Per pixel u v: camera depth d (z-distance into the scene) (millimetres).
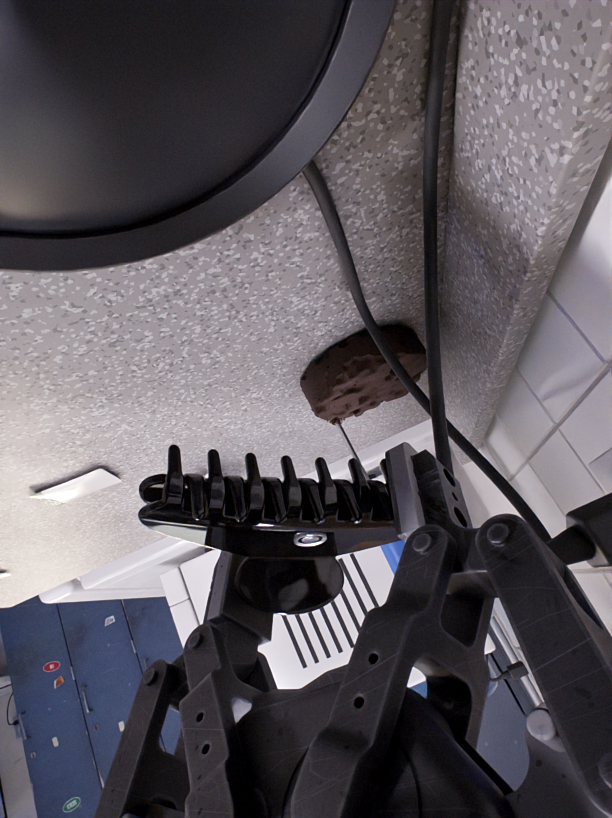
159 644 2332
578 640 88
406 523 135
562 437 364
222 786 106
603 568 420
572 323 275
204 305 272
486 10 166
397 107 207
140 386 317
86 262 189
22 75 133
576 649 88
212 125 166
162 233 194
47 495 392
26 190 161
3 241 173
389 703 99
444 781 88
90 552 582
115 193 174
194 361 316
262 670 158
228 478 153
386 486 179
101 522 508
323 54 160
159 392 332
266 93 163
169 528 150
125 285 237
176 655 2301
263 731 119
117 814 129
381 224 269
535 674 89
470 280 298
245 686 142
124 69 141
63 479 390
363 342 360
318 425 503
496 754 2232
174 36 139
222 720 122
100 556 612
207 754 117
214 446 448
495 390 377
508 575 105
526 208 203
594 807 78
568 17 136
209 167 180
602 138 163
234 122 168
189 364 317
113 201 177
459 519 143
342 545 175
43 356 258
